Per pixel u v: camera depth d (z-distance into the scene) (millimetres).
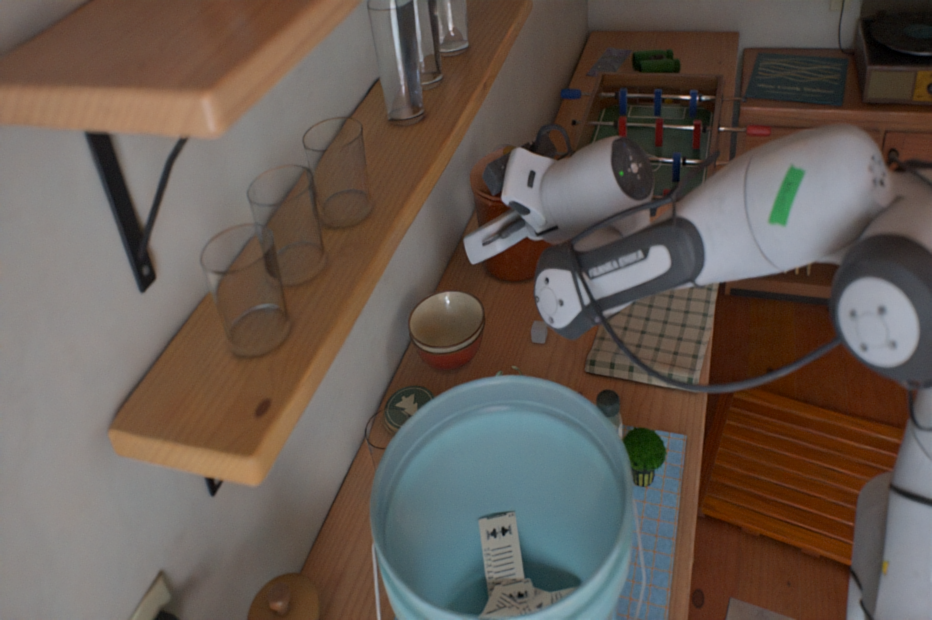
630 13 3051
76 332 758
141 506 863
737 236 806
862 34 2637
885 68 2453
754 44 2959
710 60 2787
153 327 860
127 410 804
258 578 1102
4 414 688
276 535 1140
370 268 940
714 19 2962
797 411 2577
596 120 2474
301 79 1113
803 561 2221
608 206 977
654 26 3045
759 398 2638
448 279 1705
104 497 809
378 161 1125
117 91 567
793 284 2896
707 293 1553
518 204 1060
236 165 982
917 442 750
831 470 2393
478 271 1713
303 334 859
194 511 953
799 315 2957
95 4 724
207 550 984
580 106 2651
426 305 1531
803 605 2126
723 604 2156
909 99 2474
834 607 2111
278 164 1073
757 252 800
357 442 1377
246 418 775
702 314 1510
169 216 872
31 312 707
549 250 974
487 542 1097
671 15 3005
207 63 581
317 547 1236
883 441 2448
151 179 840
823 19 2841
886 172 741
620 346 860
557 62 2653
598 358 1443
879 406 2593
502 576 1095
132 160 812
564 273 947
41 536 736
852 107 2534
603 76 2520
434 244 1667
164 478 896
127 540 846
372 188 1071
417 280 1590
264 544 1110
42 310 718
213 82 552
